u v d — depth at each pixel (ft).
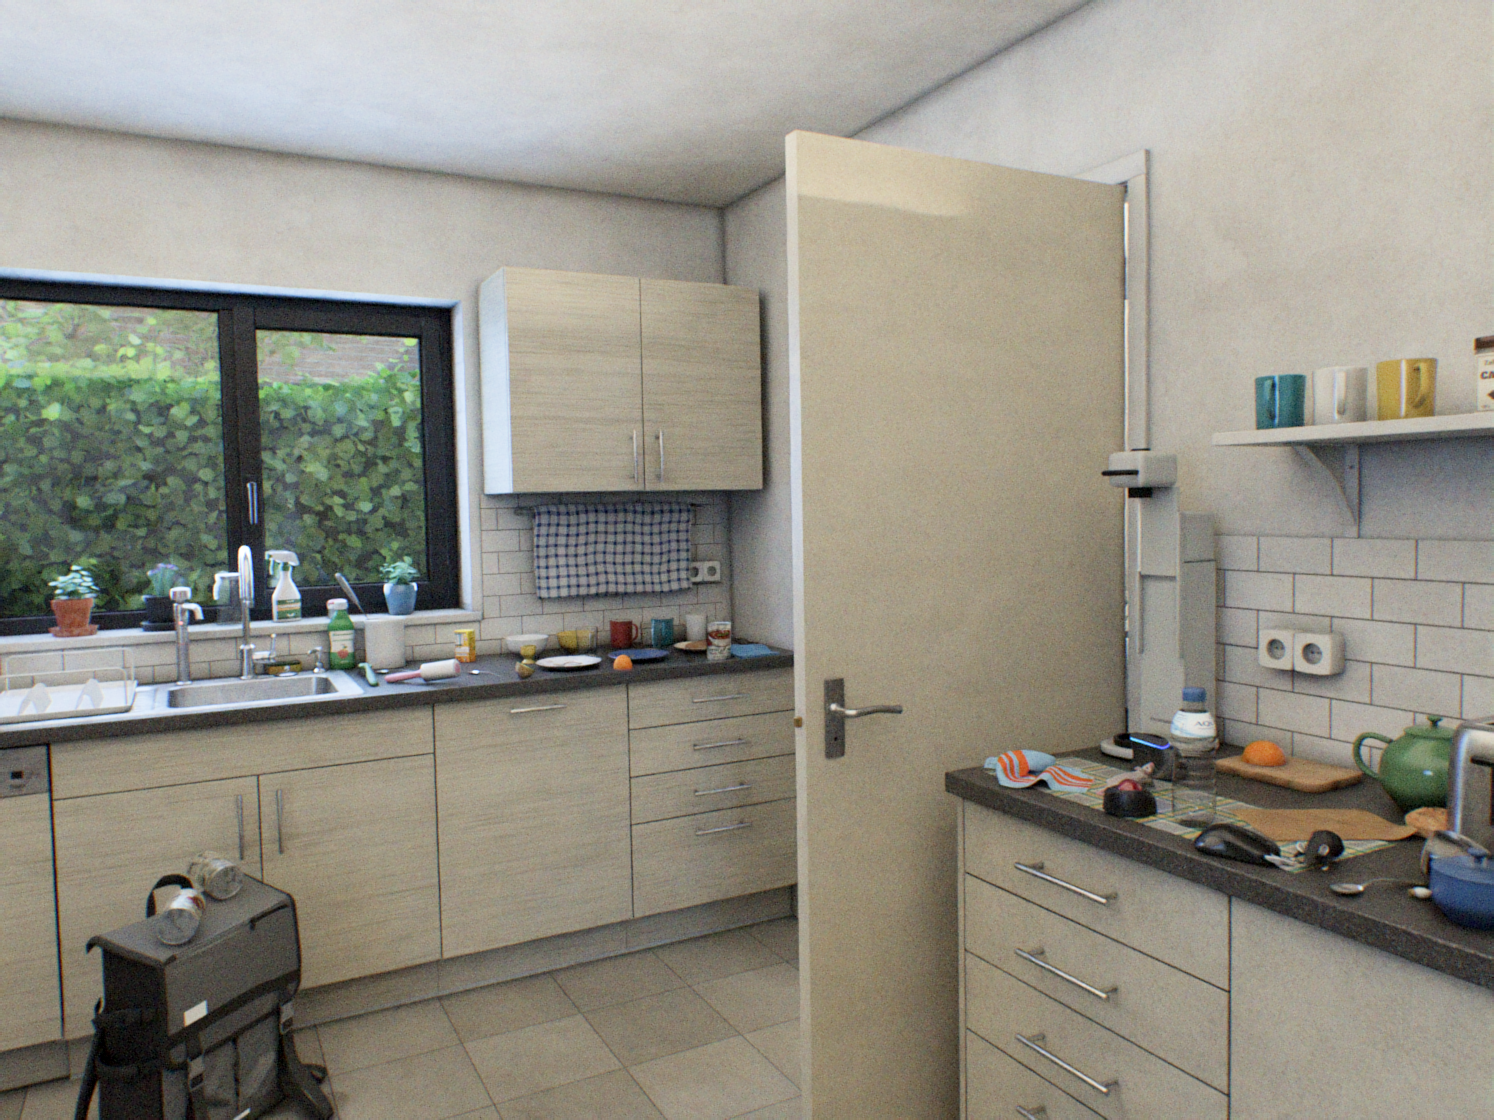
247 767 9.077
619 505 12.400
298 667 10.821
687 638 12.799
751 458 12.153
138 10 7.666
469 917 10.024
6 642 9.809
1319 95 6.301
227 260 10.592
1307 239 6.404
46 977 8.452
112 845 8.627
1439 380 5.768
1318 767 6.168
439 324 12.074
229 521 11.203
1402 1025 4.135
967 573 7.043
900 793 6.850
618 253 12.523
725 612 13.365
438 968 10.117
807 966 6.596
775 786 11.550
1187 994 5.034
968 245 6.946
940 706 6.977
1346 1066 4.345
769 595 12.501
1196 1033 4.997
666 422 11.640
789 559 12.052
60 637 10.108
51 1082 8.703
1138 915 5.277
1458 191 5.644
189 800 8.878
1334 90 6.219
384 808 9.623
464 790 9.958
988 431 7.083
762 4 7.755
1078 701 7.560
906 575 6.809
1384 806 5.558
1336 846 4.692
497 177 11.700
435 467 12.111
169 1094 7.360
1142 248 7.438
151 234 10.276
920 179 6.746
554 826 10.386
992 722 7.192
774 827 11.563
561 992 10.143
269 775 9.161
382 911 9.648
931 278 6.815
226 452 11.166
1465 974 3.826
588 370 11.199
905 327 6.734
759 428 12.188
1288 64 6.466
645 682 10.784
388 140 10.463
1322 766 6.189
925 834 6.958
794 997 9.950
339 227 11.070
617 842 10.704
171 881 8.074
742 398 12.070
